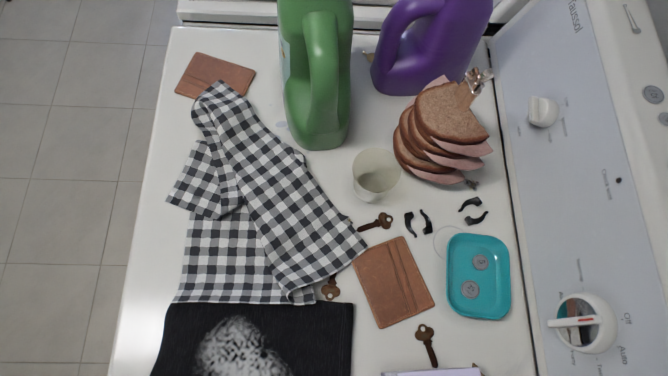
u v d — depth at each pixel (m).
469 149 0.549
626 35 0.524
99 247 1.482
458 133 0.545
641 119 0.480
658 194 0.448
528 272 0.582
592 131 0.520
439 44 0.586
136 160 1.607
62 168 1.579
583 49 0.549
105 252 1.477
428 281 0.578
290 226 0.580
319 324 0.534
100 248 1.481
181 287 0.549
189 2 0.727
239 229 0.587
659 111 0.486
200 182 0.608
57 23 1.812
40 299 1.410
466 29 0.566
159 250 0.573
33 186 1.548
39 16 1.820
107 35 1.804
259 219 0.578
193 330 0.514
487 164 0.647
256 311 0.529
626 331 0.449
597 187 0.504
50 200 1.532
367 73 0.695
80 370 1.340
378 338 0.548
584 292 0.489
